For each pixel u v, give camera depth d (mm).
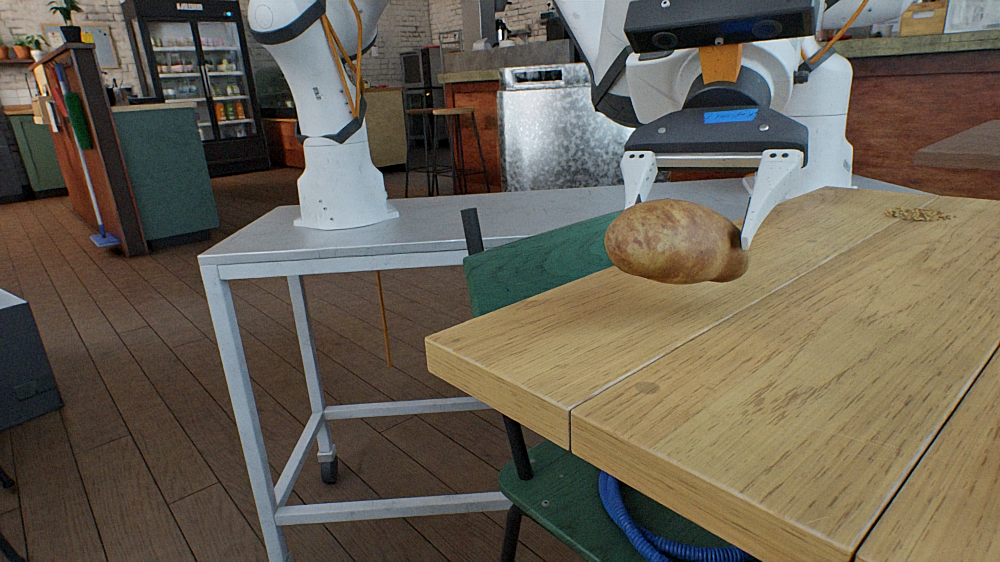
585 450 310
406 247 889
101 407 1861
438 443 1572
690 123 435
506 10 7954
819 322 399
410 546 1226
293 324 2438
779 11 368
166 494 1432
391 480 1435
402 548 1222
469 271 621
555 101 2406
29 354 1783
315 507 1058
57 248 3984
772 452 268
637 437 285
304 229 1013
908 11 2415
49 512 1393
